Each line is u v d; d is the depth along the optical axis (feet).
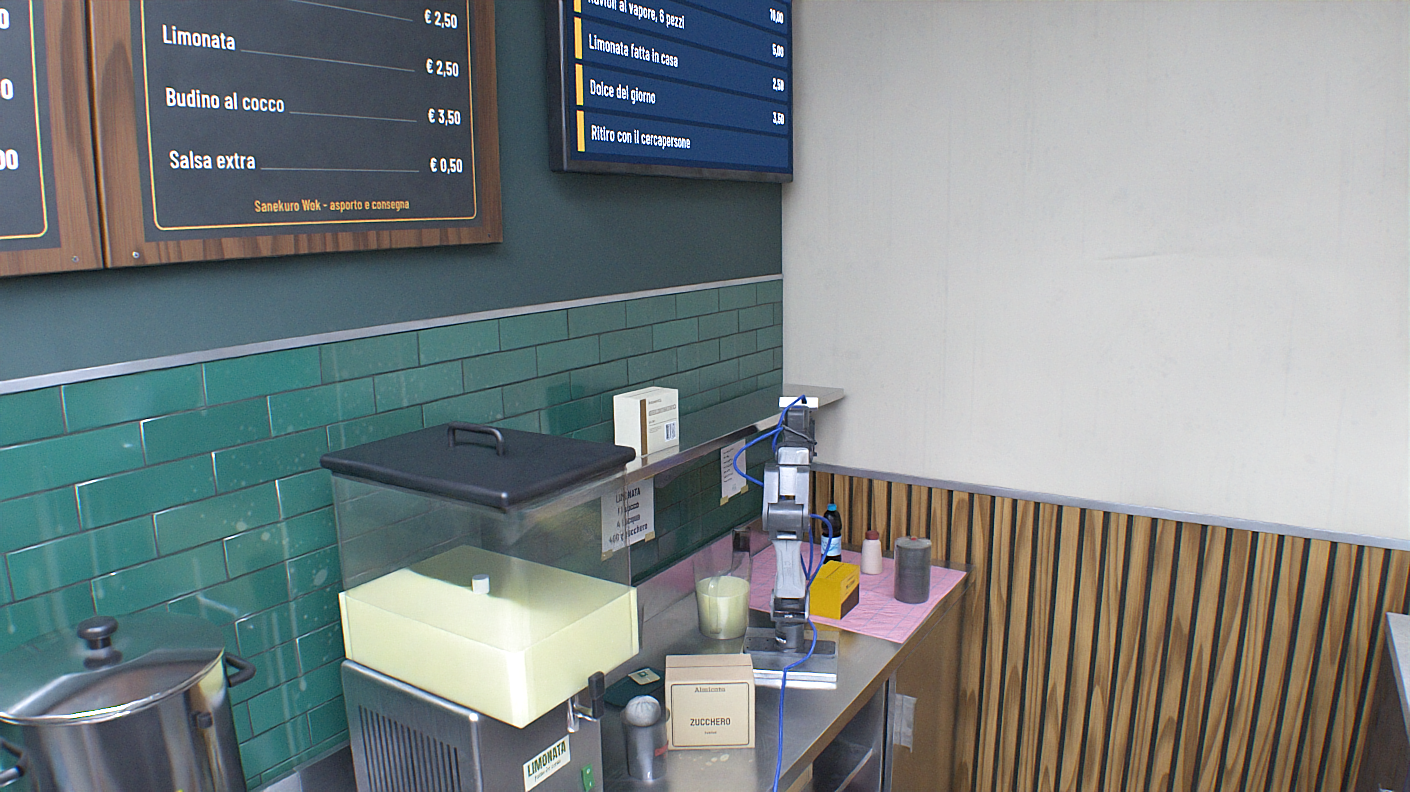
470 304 5.571
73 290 3.618
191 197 3.917
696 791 5.048
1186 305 7.049
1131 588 7.613
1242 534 7.064
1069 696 8.051
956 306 8.066
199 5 3.834
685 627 7.163
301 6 4.269
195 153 3.909
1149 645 7.600
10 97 3.223
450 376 5.473
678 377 7.539
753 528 8.656
